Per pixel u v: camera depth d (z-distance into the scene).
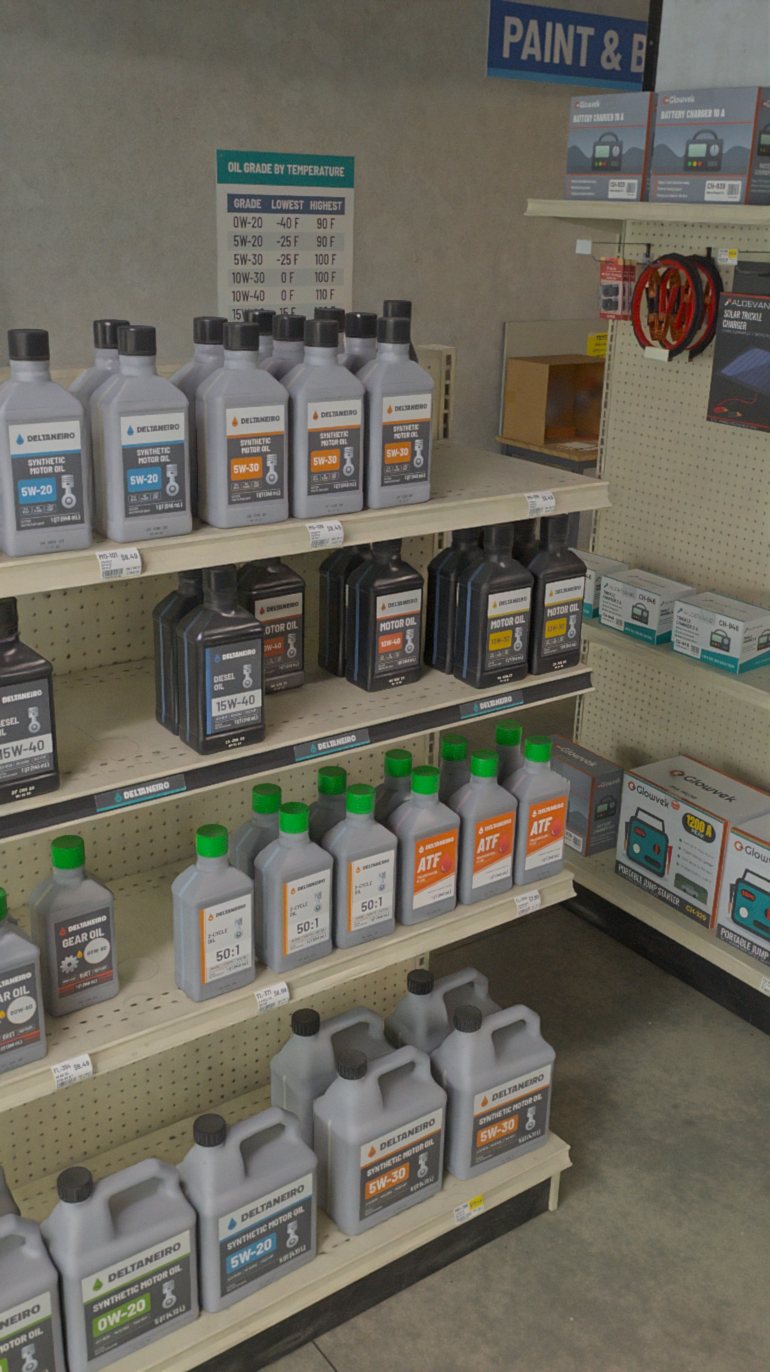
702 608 2.996
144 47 4.087
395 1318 2.225
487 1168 2.323
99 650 2.110
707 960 3.126
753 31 3.018
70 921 1.778
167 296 4.384
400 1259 2.246
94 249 4.188
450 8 4.687
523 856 2.180
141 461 1.549
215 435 1.611
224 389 1.592
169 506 1.589
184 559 1.606
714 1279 2.327
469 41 4.775
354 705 1.926
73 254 4.153
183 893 1.817
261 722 1.772
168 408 1.548
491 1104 2.274
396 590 1.941
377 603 1.926
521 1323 2.223
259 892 1.923
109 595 2.023
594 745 3.877
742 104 2.750
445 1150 2.322
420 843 2.025
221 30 4.216
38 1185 2.267
